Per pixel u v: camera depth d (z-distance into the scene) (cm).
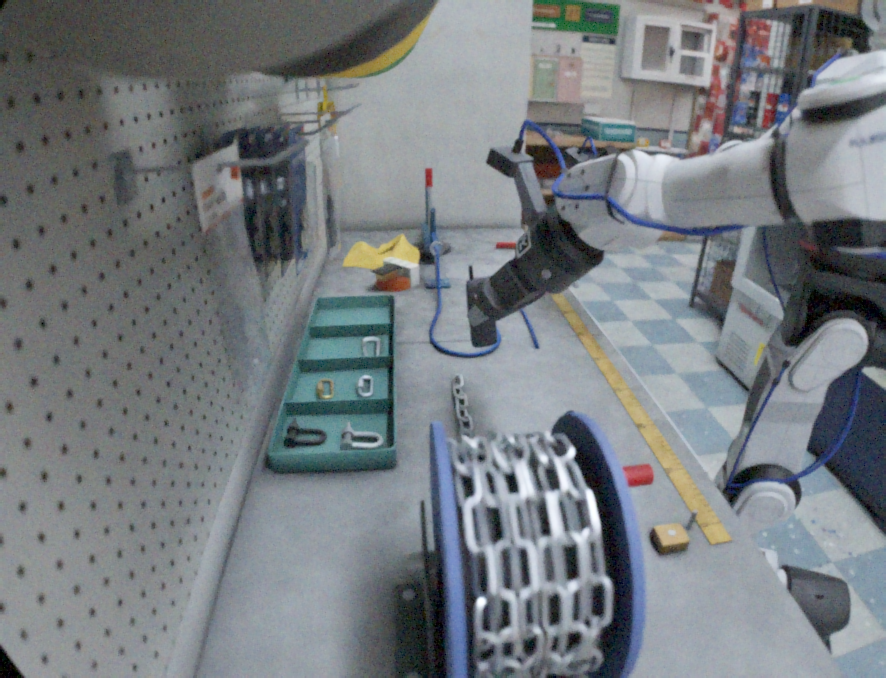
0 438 21.4
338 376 84.3
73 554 26.2
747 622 44.9
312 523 56.8
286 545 53.7
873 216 32.0
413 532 56.4
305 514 58.0
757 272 233.7
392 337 96.9
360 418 74.4
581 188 50.5
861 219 32.5
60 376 27.0
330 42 15.7
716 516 58.0
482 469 35.2
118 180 33.8
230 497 55.8
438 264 116.0
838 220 33.9
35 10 13.5
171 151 43.2
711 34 370.1
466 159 157.3
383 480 63.8
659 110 417.4
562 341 98.0
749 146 37.5
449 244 147.5
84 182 29.7
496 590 30.5
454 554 29.5
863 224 32.5
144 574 34.4
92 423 30.1
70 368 28.1
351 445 67.1
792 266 234.8
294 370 80.9
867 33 193.6
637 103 412.6
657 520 58.0
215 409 53.5
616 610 32.5
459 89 146.9
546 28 375.3
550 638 30.7
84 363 29.7
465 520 32.1
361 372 85.7
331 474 64.3
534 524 33.3
